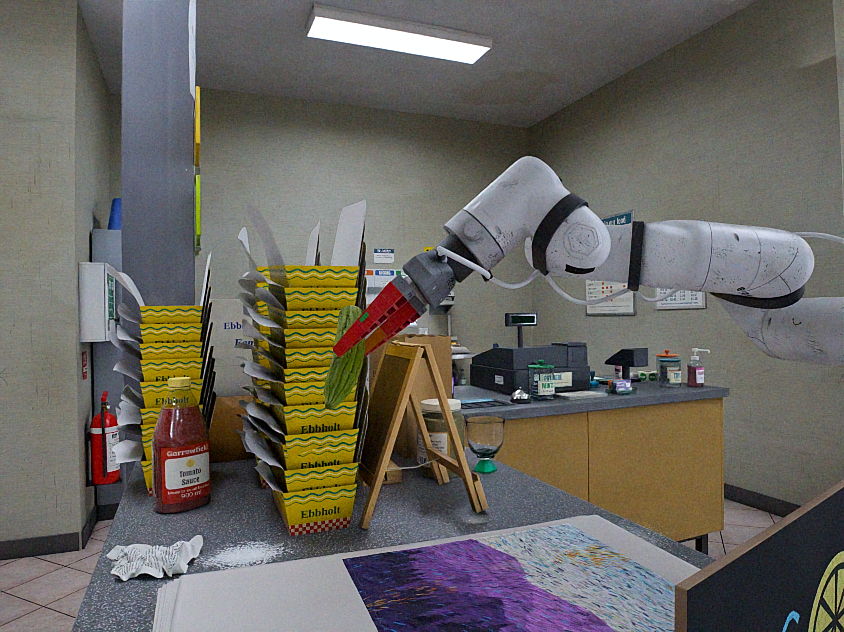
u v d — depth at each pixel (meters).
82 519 3.002
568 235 0.609
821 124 3.004
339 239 1.093
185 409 1.036
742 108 3.455
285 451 0.891
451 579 0.726
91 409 3.377
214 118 4.564
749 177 3.424
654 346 4.178
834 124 2.940
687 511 2.459
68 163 2.958
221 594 0.693
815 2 3.004
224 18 3.479
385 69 4.282
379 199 5.093
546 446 2.181
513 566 0.760
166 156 1.479
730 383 3.575
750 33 3.383
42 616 2.263
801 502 3.139
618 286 4.506
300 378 0.901
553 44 3.913
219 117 4.579
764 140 3.324
